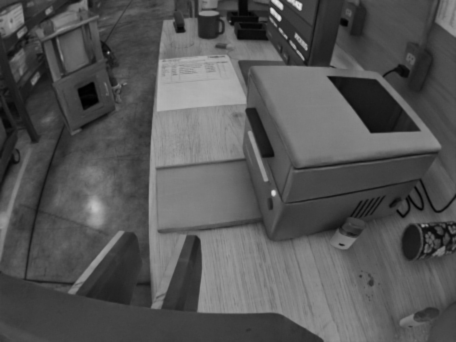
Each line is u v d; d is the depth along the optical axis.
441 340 0.232
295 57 0.578
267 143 0.357
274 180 0.360
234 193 0.466
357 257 0.399
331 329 0.322
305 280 0.377
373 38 0.747
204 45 0.885
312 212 0.365
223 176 0.490
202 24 0.880
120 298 0.094
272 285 0.373
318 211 0.366
